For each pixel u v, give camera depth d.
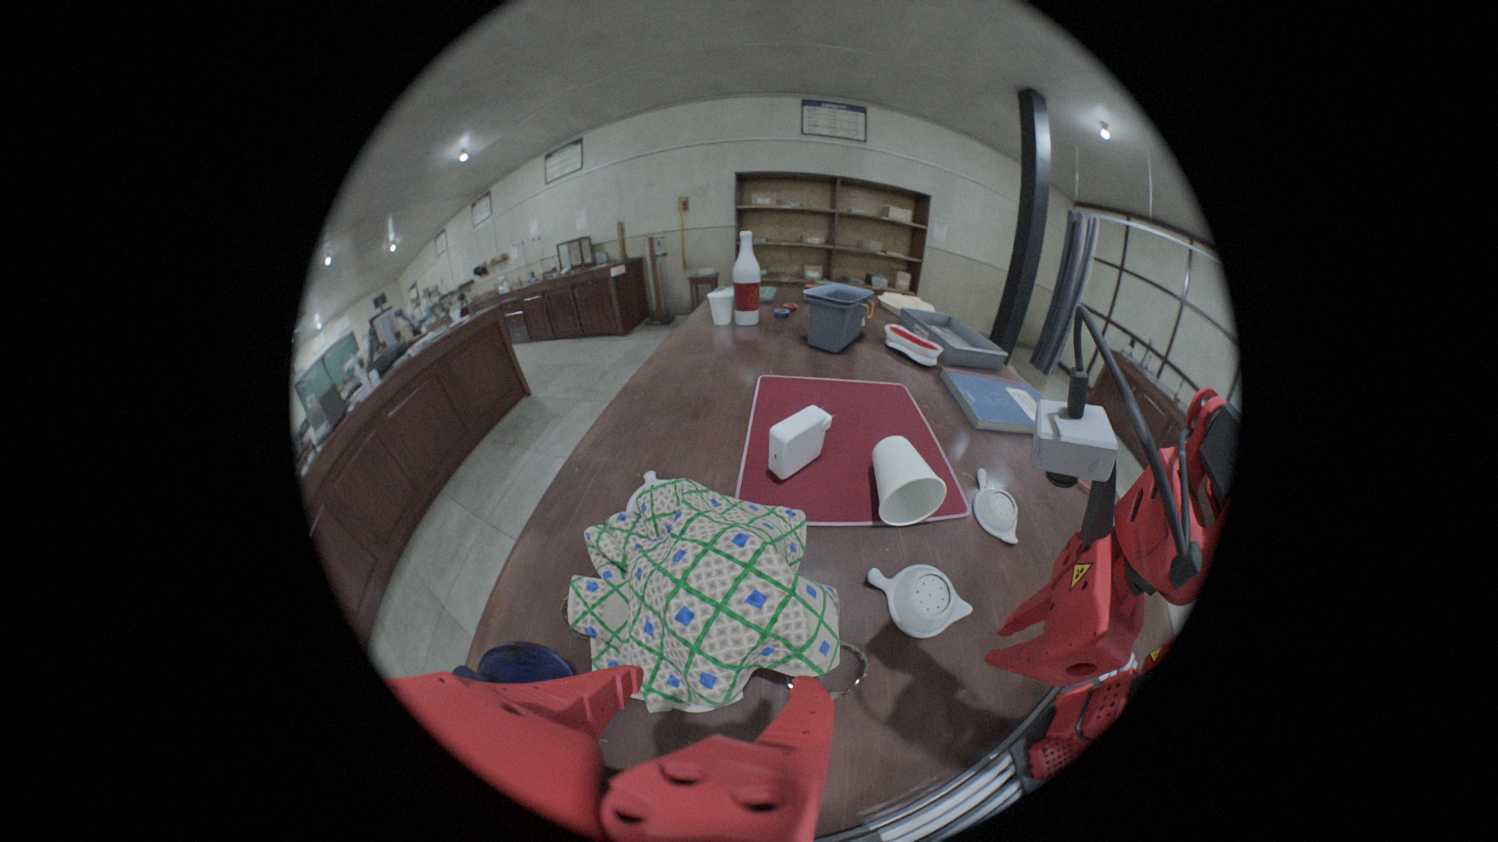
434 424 0.856
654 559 0.173
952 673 0.116
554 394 1.874
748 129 2.064
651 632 0.127
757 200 2.402
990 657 0.064
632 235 2.858
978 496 0.280
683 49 0.825
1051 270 2.394
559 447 1.381
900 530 0.262
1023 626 0.067
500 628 0.115
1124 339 1.325
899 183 2.294
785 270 3.099
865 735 0.086
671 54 0.862
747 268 0.688
